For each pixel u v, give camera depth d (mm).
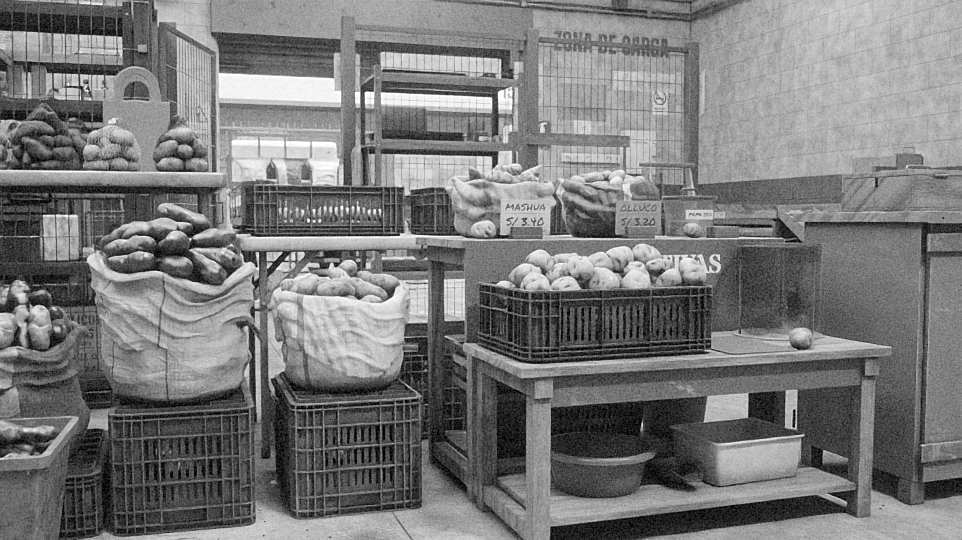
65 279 5207
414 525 2333
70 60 5028
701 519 2376
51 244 3729
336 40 8549
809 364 2302
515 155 5896
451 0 8972
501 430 2626
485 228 2504
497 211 2594
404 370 3208
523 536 2146
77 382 2353
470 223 2667
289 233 2951
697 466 2349
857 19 7381
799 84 8111
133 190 3357
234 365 2365
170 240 2199
